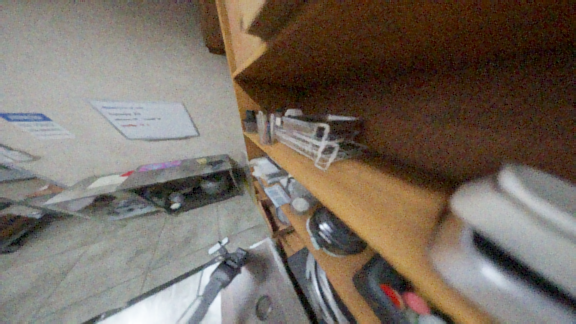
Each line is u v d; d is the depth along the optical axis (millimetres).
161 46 923
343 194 268
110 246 1241
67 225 1418
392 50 230
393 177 345
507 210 116
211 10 604
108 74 905
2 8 624
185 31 924
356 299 325
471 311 118
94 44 800
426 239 183
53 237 1294
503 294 101
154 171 1267
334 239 357
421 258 159
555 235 99
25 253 1155
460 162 327
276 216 885
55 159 1093
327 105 633
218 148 1756
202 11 665
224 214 1653
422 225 205
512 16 138
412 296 229
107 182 1199
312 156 460
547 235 102
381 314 273
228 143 1772
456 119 311
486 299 111
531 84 228
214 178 1586
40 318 828
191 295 599
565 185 157
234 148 1882
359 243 340
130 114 1099
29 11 655
